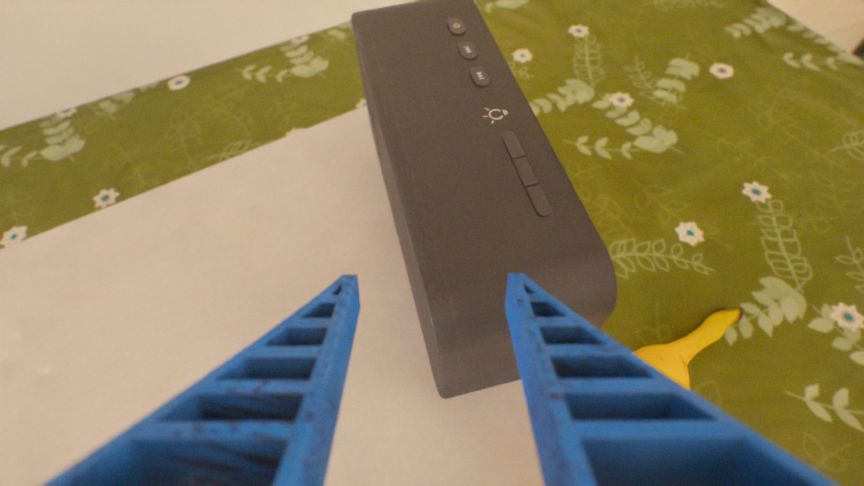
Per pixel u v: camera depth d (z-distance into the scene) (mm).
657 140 298
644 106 315
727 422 74
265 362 91
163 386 227
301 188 290
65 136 324
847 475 195
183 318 246
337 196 285
